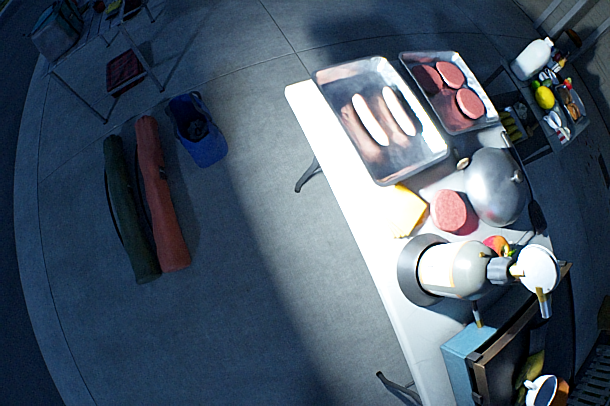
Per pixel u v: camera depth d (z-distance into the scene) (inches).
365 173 20.50
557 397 10.58
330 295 46.57
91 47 56.77
